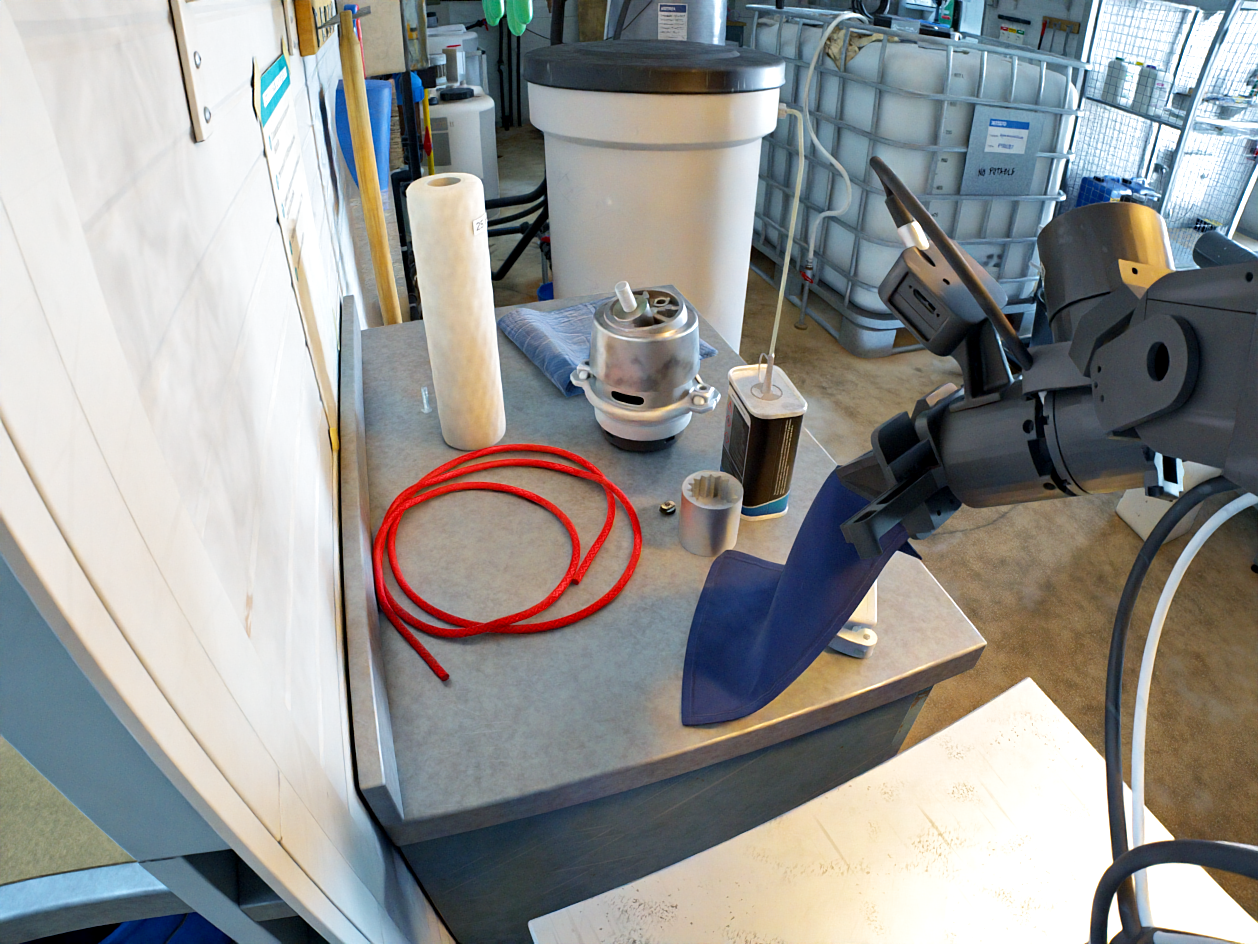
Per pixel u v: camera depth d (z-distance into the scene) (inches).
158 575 6.61
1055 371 10.26
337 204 39.34
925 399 14.17
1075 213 10.11
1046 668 57.83
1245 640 57.98
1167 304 7.59
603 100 50.78
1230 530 71.16
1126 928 6.78
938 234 10.18
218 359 10.72
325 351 24.42
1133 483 9.82
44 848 13.65
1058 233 10.44
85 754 6.28
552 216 63.19
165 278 8.46
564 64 50.34
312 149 28.76
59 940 28.55
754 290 119.43
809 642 16.85
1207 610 61.57
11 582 4.87
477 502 24.57
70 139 5.63
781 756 19.89
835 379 96.61
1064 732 15.51
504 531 23.44
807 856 13.64
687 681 18.75
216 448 9.86
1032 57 78.75
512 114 225.12
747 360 100.39
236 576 9.75
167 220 8.69
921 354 102.89
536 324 32.91
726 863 13.61
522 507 24.38
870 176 90.08
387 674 18.88
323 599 16.14
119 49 6.85
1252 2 101.13
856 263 98.11
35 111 4.82
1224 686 53.96
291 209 20.42
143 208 7.69
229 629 8.67
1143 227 9.50
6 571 4.80
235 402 11.44
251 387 12.79
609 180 55.85
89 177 6.08
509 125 227.49
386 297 35.99
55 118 5.31
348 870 11.17
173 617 6.77
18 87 4.57
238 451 11.15
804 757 20.50
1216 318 6.64
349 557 19.66
